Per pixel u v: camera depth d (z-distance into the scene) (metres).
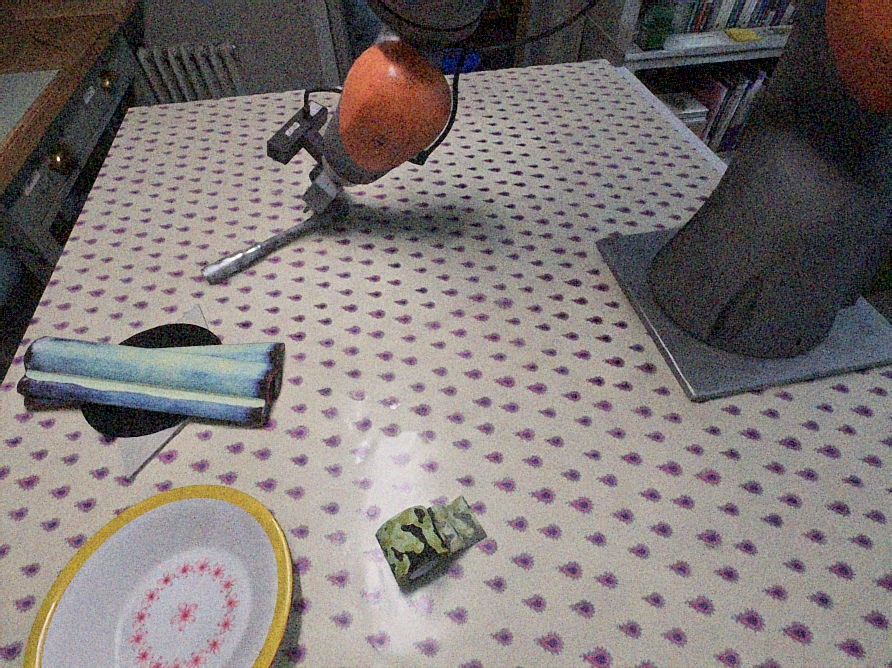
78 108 1.181
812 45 0.437
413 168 0.911
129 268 0.746
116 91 1.372
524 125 1.007
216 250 0.770
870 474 0.521
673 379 0.602
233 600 0.448
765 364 0.595
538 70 1.175
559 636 0.431
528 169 0.903
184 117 1.050
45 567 0.473
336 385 0.604
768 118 0.509
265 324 0.669
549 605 0.446
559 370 0.613
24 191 0.962
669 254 0.656
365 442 0.554
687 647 0.424
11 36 1.255
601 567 0.466
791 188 0.491
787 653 0.420
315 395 0.595
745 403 0.579
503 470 0.530
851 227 0.484
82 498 0.517
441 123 0.561
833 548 0.474
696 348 0.612
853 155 0.477
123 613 0.441
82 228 0.810
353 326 0.665
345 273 0.732
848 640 0.426
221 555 0.473
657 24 1.574
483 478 0.525
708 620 0.437
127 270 0.743
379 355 0.632
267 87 1.827
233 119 1.041
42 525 0.499
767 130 0.509
